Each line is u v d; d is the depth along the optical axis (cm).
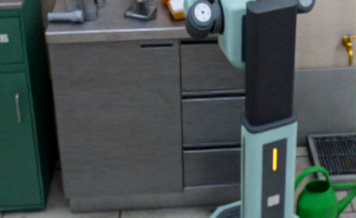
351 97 366.7
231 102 308.5
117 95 303.4
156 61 298.6
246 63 236.7
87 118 306.6
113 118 307.5
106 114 306.5
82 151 312.7
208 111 309.4
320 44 355.6
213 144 316.0
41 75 331.2
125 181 320.2
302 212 315.0
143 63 298.5
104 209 334.1
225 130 313.7
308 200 313.5
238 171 322.4
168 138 313.2
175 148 315.4
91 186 320.0
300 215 316.4
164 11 304.0
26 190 327.5
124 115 307.3
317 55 357.9
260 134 240.6
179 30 291.5
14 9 293.6
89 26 292.6
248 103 240.0
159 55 297.6
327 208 313.9
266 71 234.2
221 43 246.7
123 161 316.1
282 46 233.3
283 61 235.6
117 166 316.9
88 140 310.8
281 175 250.8
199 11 238.2
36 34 322.3
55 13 295.8
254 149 242.2
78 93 301.8
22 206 330.7
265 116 240.7
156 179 321.0
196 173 321.2
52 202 340.7
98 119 307.2
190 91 305.5
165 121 309.9
